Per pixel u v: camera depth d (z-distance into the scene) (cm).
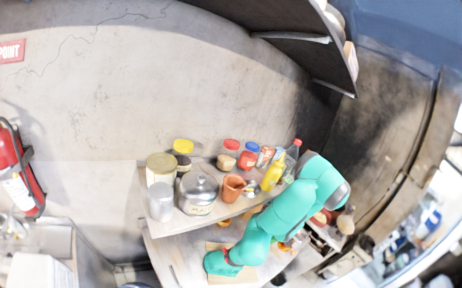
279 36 37.5
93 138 33.9
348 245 109.2
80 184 34.8
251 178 67.7
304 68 72.2
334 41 26.1
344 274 84.5
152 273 84.7
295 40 39.3
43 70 11.1
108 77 29.3
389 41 66.4
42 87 13.0
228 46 46.2
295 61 66.6
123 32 24.8
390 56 73.8
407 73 61.5
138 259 81.4
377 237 82.7
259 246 40.3
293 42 41.9
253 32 46.2
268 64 60.1
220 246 70.6
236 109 63.8
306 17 22.2
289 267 102.7
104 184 42.8
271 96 71.8
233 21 40.2
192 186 37.6
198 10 32.9
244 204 51.3
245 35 46.7
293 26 29.8
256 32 45.0
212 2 27.7
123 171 46.5
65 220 29.9
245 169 69.7
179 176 51.6
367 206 111.8
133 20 24.3
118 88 33.1
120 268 71.2
